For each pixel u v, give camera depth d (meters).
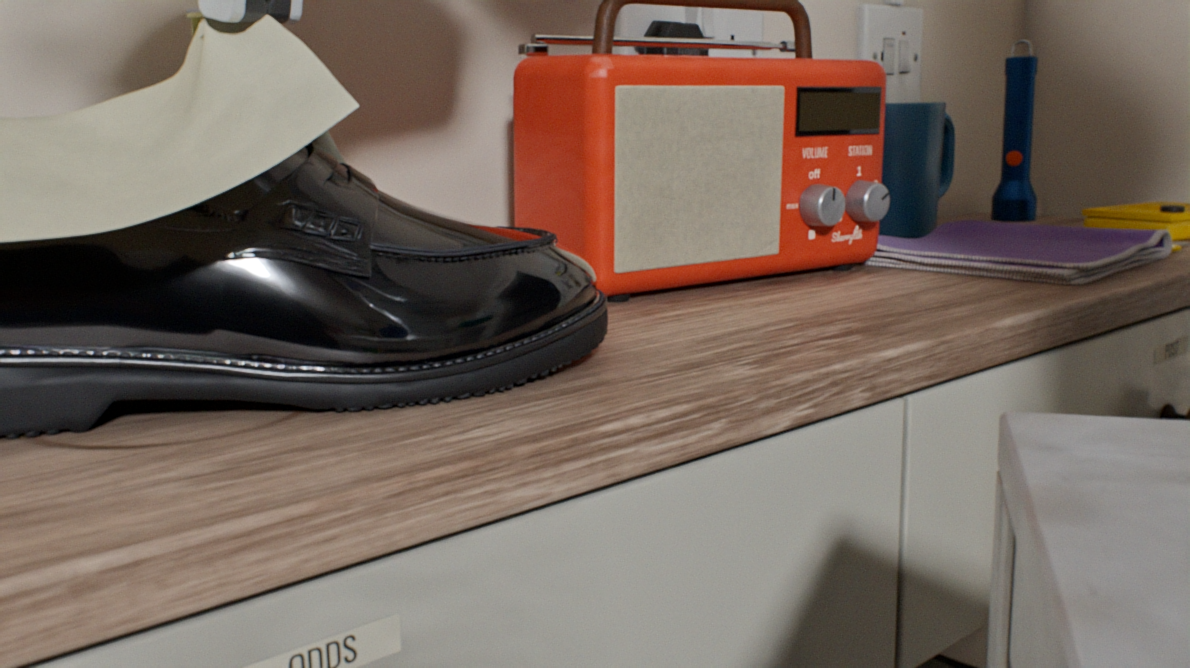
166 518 0.294
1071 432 0.290
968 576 0.562
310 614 0.313
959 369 0.524
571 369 0.457
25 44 0.523
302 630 0.312
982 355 0.536
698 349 0.492
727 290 0.651
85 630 0.268
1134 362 0.665
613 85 0.578
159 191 0.348
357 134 0.644
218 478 0.326
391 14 0.649
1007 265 0.680
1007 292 0.630
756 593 0.448
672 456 0.399
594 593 0.387
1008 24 1.104
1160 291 0.667
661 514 0.405
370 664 0.329
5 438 0.370
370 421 0.384
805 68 0.660
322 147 0.441
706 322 0.554
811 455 0.461
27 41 0.524
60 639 0.265
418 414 0.392
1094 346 0.626
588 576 0.384
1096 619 0.185
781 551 0.456
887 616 0.516
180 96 0.397
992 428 0.560
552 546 0.371
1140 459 0.267
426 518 0.331
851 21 0.936
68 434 0.374
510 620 0.363
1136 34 1.046
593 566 0.385
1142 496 0.242
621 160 0.587
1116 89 1.066
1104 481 0.252
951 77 1.048
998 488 0.307
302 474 0.329
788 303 0.604
